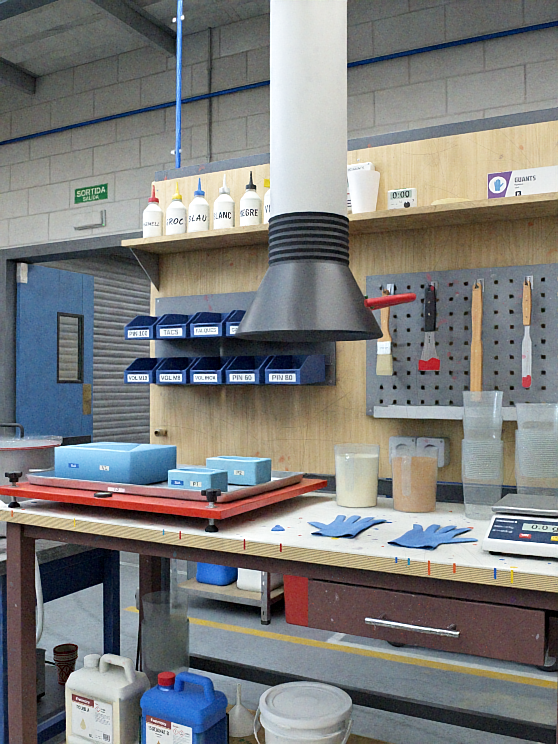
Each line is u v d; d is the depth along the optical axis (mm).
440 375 1864
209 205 2230
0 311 5193
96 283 7235
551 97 3455
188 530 1493
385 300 1386
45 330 5443
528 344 1715
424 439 1849
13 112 5183
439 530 1470
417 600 1279
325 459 2037
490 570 1191
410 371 1925
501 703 2663
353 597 1337
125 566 4705
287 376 1884
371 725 2499
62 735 2408
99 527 1586
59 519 1642
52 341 5507
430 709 1903
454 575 1219
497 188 1685
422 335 1888
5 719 1894
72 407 5694
